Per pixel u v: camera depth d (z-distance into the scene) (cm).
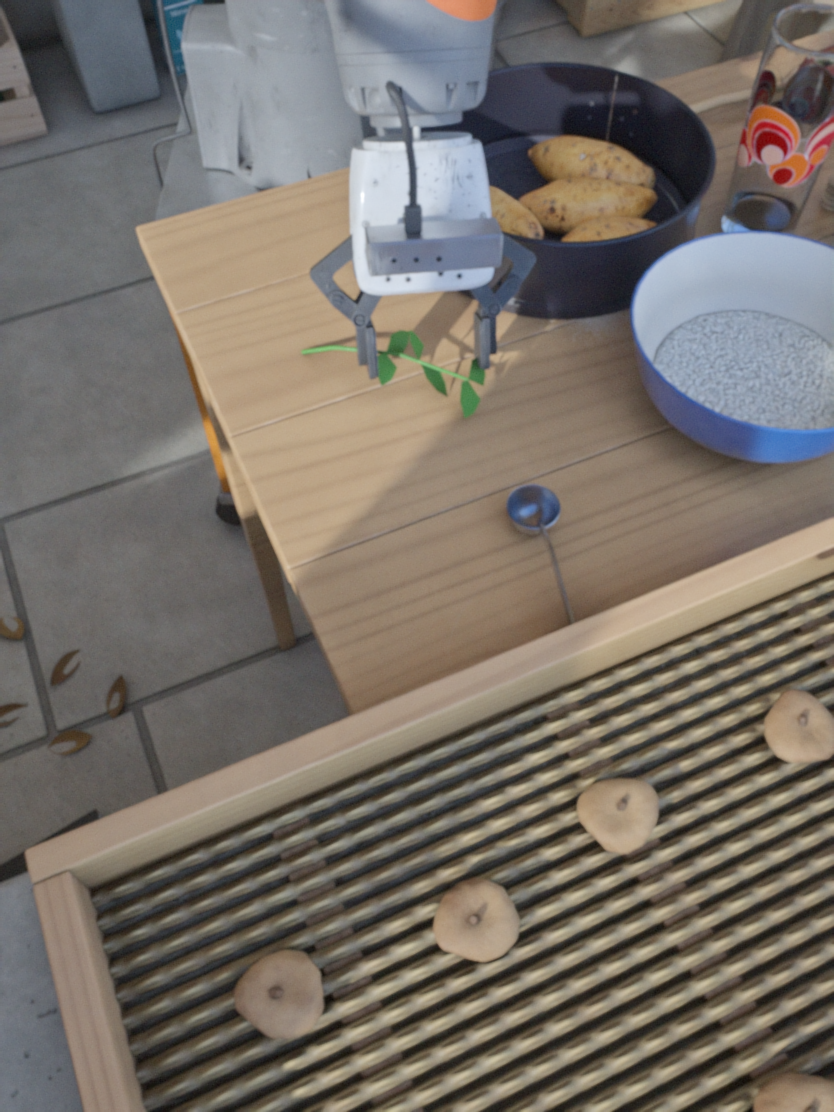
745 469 72.8
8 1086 45.6
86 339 185.9
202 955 47.2
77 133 222.3
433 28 61.2
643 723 55.2
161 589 154.9
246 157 120.3
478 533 69.9
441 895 48.7
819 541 56.5
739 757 52.4
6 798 136.3
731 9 248.7
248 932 47.7
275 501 71.6
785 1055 45.2
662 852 49.7
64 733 140.8
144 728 142.3
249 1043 45.2
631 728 55.1
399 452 74.1
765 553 56.1
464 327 81.4
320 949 47.6
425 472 73.0
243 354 79.9
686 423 68.1
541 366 78.8
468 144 67.8
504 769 52.2
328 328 81.5
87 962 44.3
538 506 70.2
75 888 46.4
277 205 90.4
